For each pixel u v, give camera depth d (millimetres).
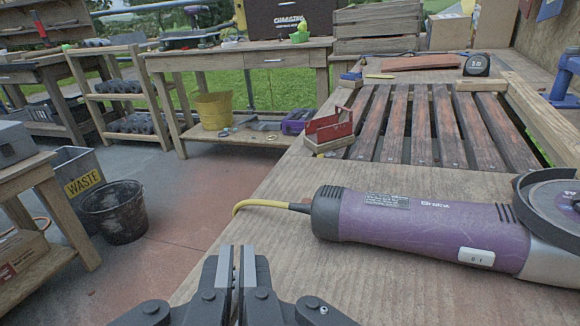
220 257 136
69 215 1357
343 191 357
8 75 2613
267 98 12589
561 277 273
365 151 579
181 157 2500
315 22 1822
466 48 1338
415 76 1018
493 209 302
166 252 1558
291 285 327
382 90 914
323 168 541
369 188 471
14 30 3087
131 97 2508
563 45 838
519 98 696
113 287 1392
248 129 2357
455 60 1053
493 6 1208
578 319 265
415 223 314
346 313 292
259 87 14539
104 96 2619
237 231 414
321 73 1725
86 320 1253
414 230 313
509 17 1205
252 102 2851
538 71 923
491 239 286
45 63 2449
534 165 480
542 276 279
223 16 47015
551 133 528
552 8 831
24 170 1145
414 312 286
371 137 631
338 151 593
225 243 396
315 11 1791
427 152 552
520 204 279
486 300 289
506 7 1194
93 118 2822
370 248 362
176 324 100
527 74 907
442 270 324
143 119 2886
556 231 245
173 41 2109
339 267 342
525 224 273
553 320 266
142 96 2458
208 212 1829
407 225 316
